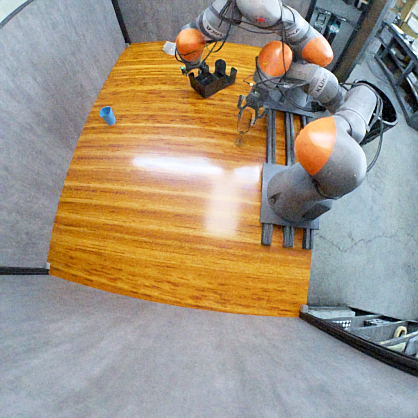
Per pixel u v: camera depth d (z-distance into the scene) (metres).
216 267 0.883
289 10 0.437
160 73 1.121
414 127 2.034
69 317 0.446
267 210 0.882
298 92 0.893
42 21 0.416
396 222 1.779
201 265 0.886
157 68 1.133
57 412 0.127
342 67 1.518
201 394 0.252
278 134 1.011
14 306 0.367
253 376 0.319
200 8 0.912
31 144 0.691
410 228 1.759
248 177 0.963
